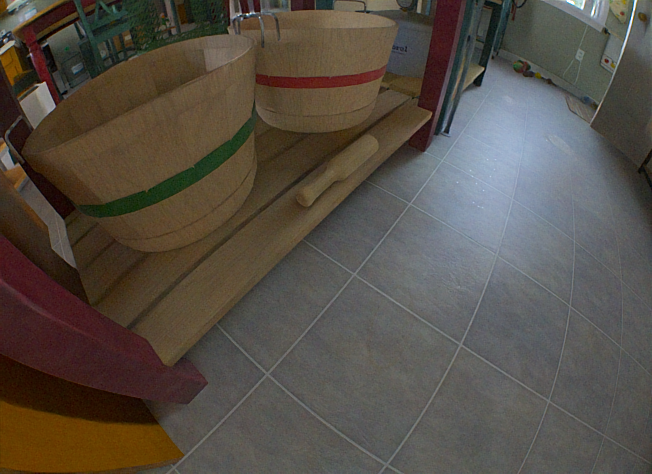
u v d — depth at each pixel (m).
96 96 0.320
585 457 0.198
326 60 0.370
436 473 0.260
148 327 0.275
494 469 0.245
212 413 0.322
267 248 0.346
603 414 0.238
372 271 0.470
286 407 0.334
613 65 0.966
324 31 0.322
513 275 0.453
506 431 0.281
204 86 0.199
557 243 0.498
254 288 0.452
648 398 0.200
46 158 0.150
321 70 0.388
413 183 0.613
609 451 0.178
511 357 0.356
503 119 0.882
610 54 0.927
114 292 0.301
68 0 0.539
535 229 0.526
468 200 0.580
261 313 0.424
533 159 0.714
